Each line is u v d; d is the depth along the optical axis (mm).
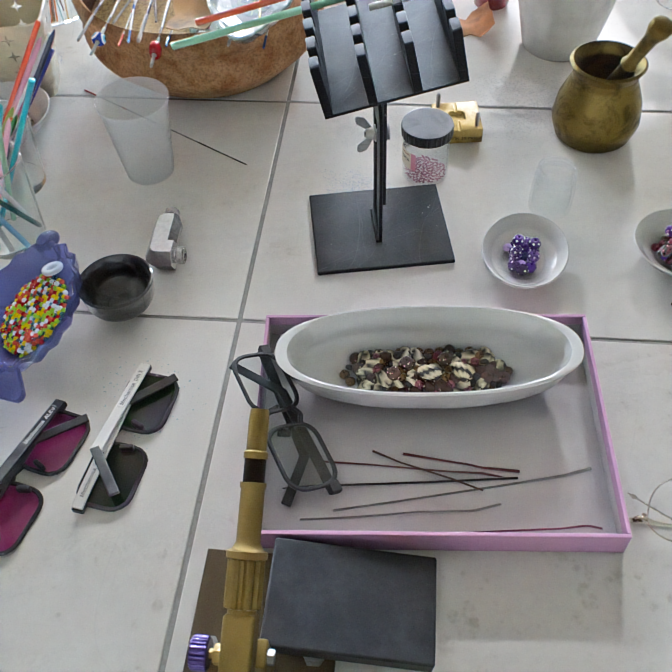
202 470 650
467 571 590
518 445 650
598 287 753
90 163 892
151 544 612
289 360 662
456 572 590
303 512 620
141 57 878
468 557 596
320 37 665
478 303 747
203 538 614
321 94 597
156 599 586
